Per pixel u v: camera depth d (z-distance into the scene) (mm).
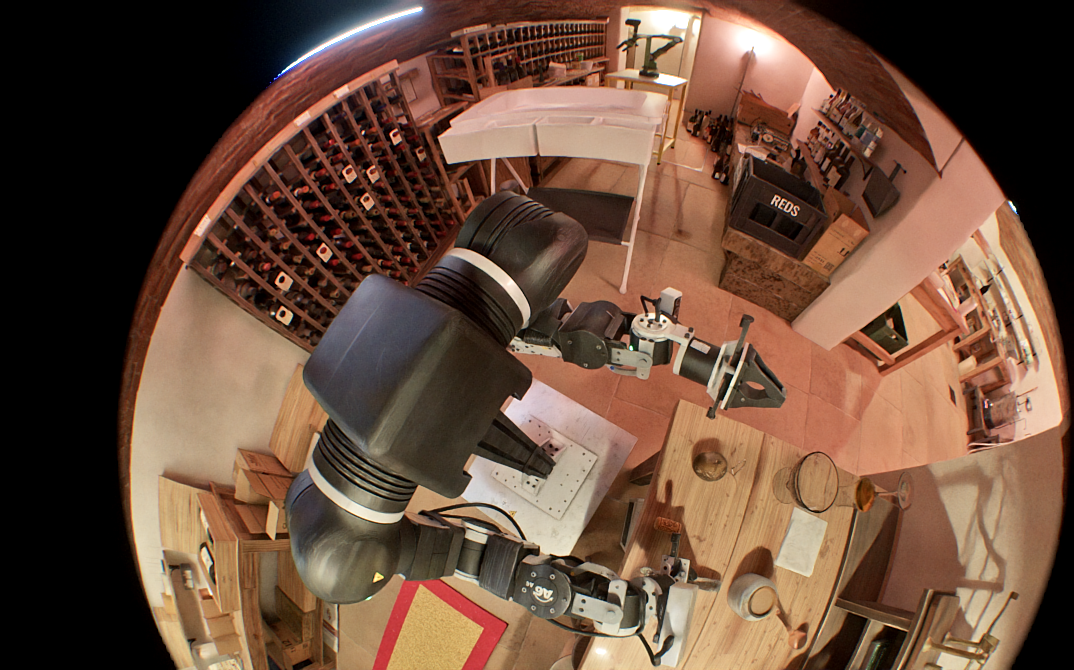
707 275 1604
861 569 449
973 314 1307
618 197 1415
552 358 1478
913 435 1418
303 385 1028
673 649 243
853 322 1190
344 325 149
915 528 430
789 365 1491
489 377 215
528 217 196
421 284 188
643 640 288
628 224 1686
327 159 498
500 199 192
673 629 251
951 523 306
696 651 445
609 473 898
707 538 489
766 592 408
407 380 142
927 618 187
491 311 201
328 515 150
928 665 143
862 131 396
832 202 771
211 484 531
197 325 312
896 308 1297
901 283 756
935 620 171
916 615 210
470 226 192
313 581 133
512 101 769
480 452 346
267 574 943
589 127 628
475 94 858
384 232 1127
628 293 1561
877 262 771
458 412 200
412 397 147
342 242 882
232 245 338
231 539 469
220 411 588
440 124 1036
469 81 741
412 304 150
